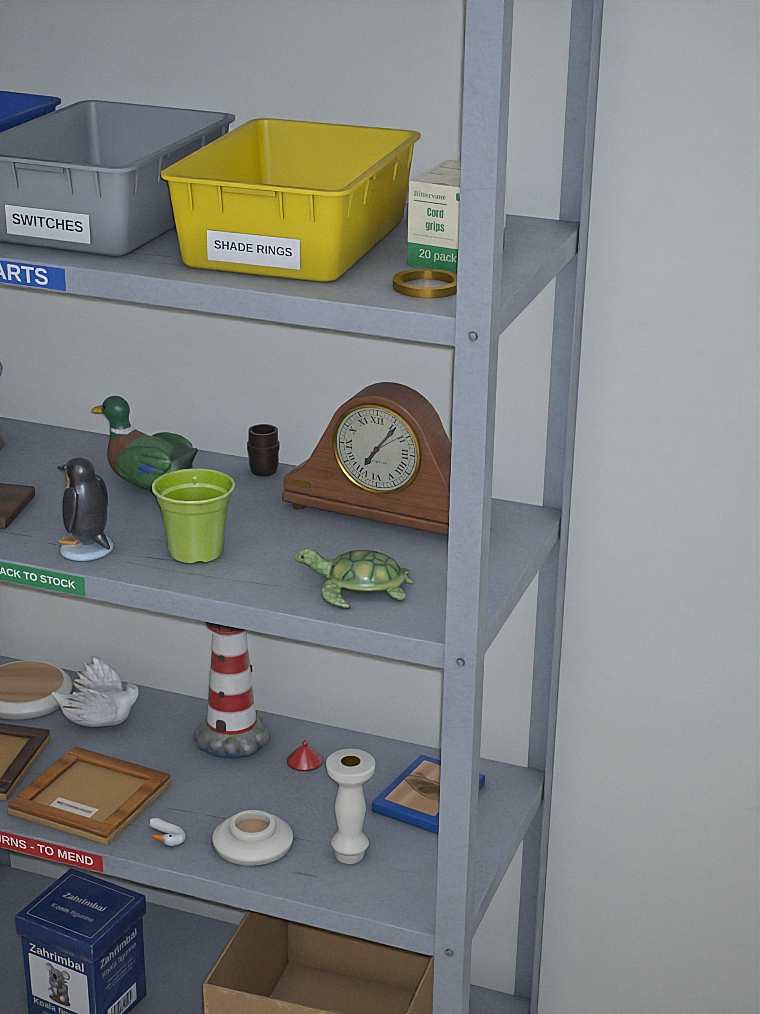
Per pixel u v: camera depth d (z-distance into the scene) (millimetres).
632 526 2171
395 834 2189
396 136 1971
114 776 2279
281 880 2101
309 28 2064
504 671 2320
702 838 2314
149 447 2150
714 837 2307
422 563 2022
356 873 2116
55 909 2378
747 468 2089
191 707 2452
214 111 2148
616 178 2006
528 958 2457
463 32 2001
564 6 1950
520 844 2421
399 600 1939
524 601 2267
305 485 2128
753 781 2254
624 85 1961
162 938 2590
